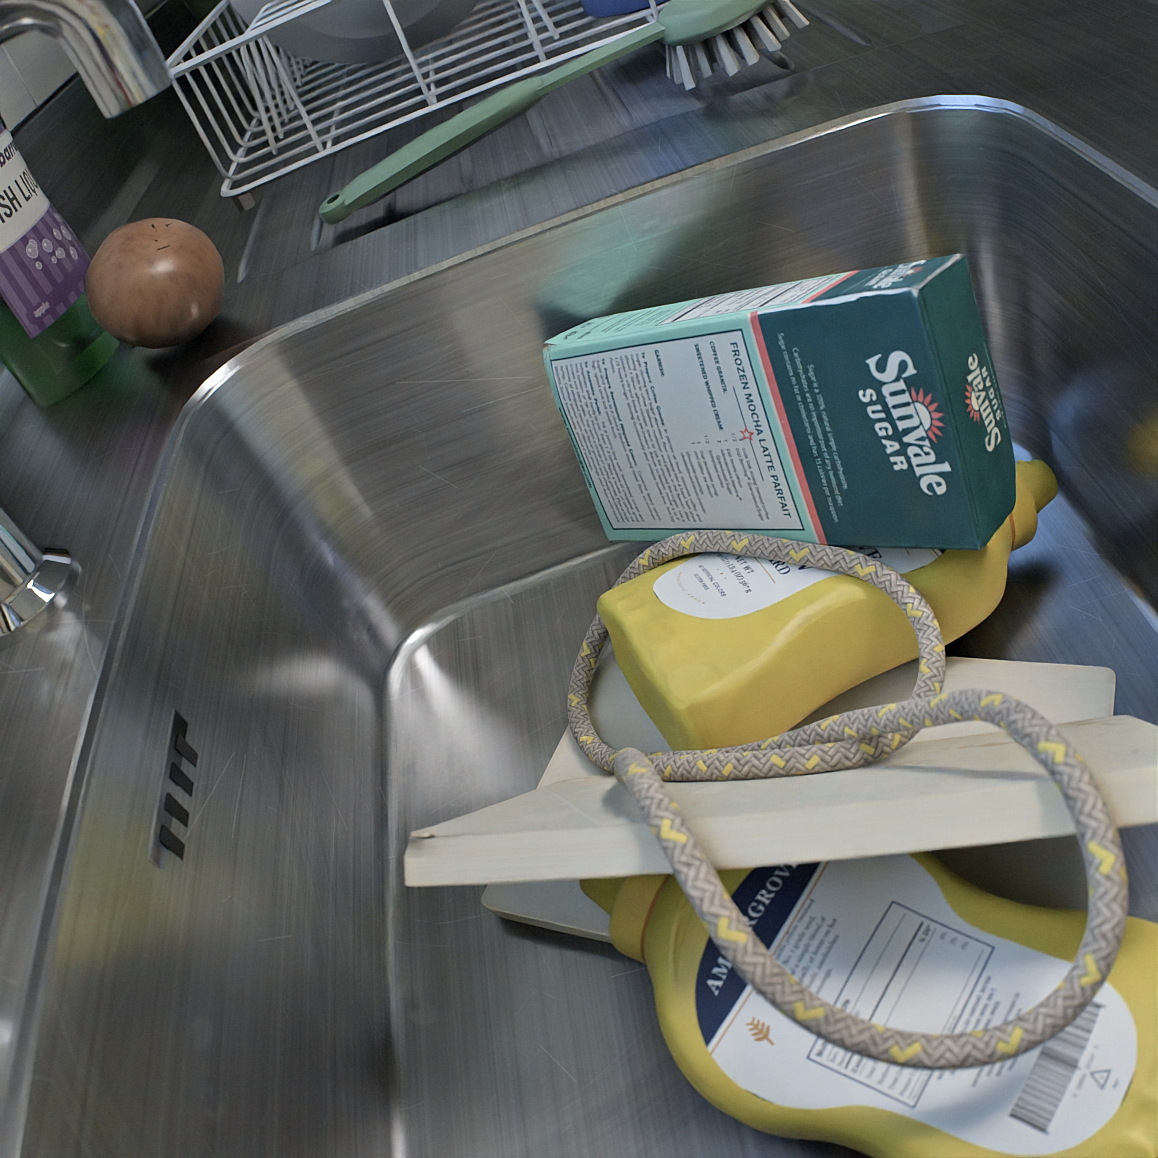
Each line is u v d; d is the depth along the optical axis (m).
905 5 0.506
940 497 0.336
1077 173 0.347
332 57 0.675
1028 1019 0.217
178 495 0.388
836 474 0.360
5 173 0.433
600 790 0.352
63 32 0.231
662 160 0.436
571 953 0.374
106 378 0.477
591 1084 0.334
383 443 0.477
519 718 0.466
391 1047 0.365
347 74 0.724
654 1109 0.321
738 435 0.379
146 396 0.442
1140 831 0.330
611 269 0.441
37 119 0.631
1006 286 0.435
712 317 0.366
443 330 0.449
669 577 0.408
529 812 0.313
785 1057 0.267
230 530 0.419
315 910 0.362
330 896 0.376
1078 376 0.403
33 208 0.451
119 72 0.240
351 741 0.449
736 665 0.361
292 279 0.480
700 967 0.287
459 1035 0.363
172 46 0.943
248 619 0.404
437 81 0.685
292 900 0.350
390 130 0.561
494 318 0.449
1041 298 0.415
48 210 0.464
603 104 0.532
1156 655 0.375
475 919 0.397
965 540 0.338
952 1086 0.245
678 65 0.502
